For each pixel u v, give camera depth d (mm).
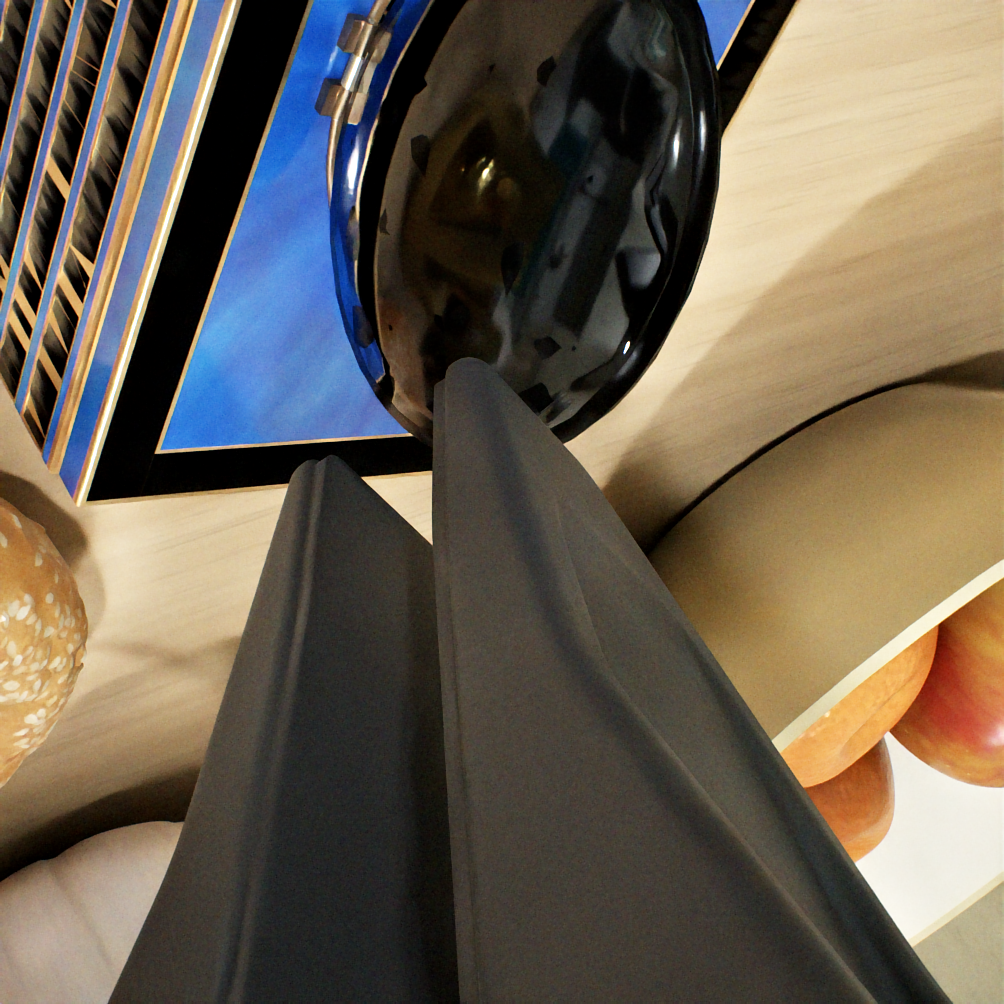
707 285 258
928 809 420
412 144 117
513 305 114
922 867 421
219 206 129
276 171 130
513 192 111
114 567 228
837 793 346
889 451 283
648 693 73
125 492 149
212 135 123
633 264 108
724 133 158
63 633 198
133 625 240
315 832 70
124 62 129
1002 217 295
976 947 585
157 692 257
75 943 232
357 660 80
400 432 165
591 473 282
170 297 133
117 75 130
